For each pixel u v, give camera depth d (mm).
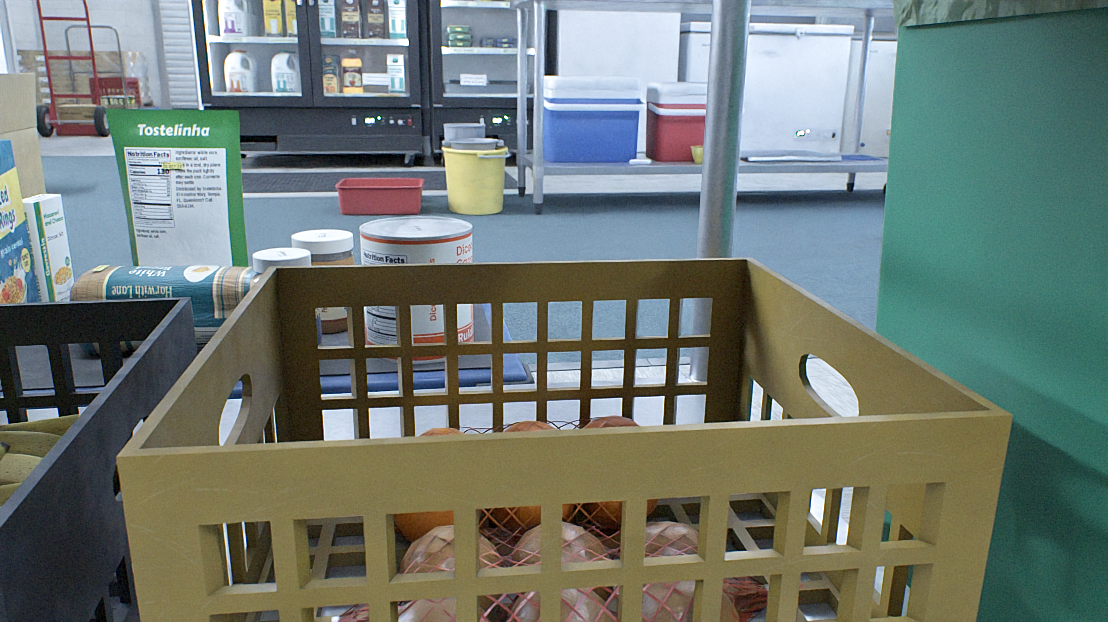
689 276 750
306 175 4679
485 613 469
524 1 3398
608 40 5024
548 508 398
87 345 1152
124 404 535
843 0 3492
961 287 716
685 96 3678
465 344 739
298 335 717
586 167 3544
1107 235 566
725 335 771
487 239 3045
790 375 665
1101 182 568
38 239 1338
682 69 5280
